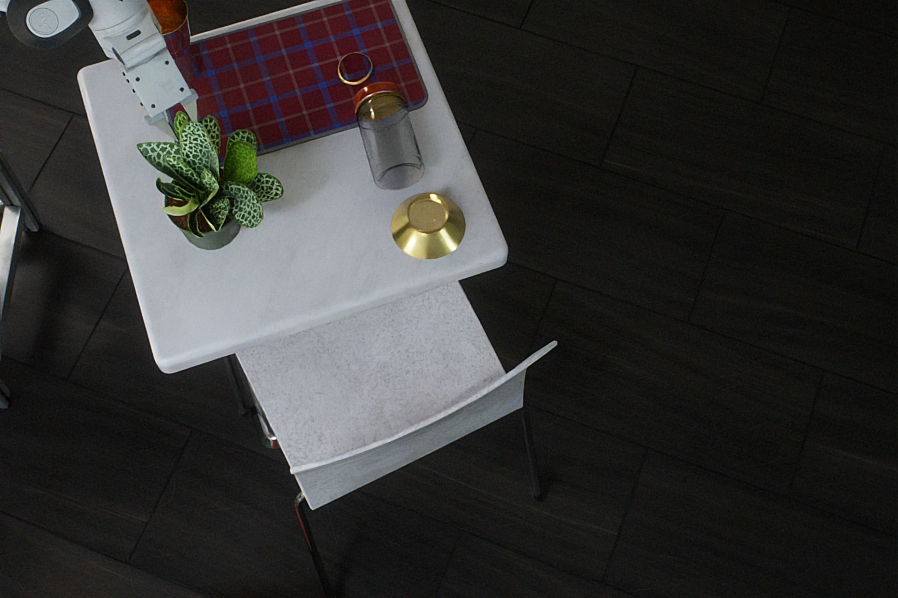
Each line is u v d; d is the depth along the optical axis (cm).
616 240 285.8
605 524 258.7
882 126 298.1
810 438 266.1
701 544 256.9
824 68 305.0
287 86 211.3
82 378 272.5
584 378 272.0
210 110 209.4
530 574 254.5
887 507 259.9
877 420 267.7
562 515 259.5
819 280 281.4
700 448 265.3
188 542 257.5
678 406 269.2
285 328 194.5
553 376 272.2
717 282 281.4
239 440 266.5
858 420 267.7
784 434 266.5
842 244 285.2
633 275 282.2
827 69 304.9
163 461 264.7
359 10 217.8
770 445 265.5
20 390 271.4
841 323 277.1
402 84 211.4
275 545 257.2
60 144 297.1
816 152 295.2
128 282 282.0
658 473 263.1
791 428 267.1
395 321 228.1
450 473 263.3
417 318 228.2
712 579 253.9
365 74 212.3
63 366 273.7
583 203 289.9
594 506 260.2
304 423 220.6
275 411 220.8
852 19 311.0
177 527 258.8
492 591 253.1
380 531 258.3
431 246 197.4
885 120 298.8
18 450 265.8
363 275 197.1
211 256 198.6
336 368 224.6
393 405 222.7
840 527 258.2
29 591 253.5
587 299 279.8
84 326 277.6
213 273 197.4
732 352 274.3
